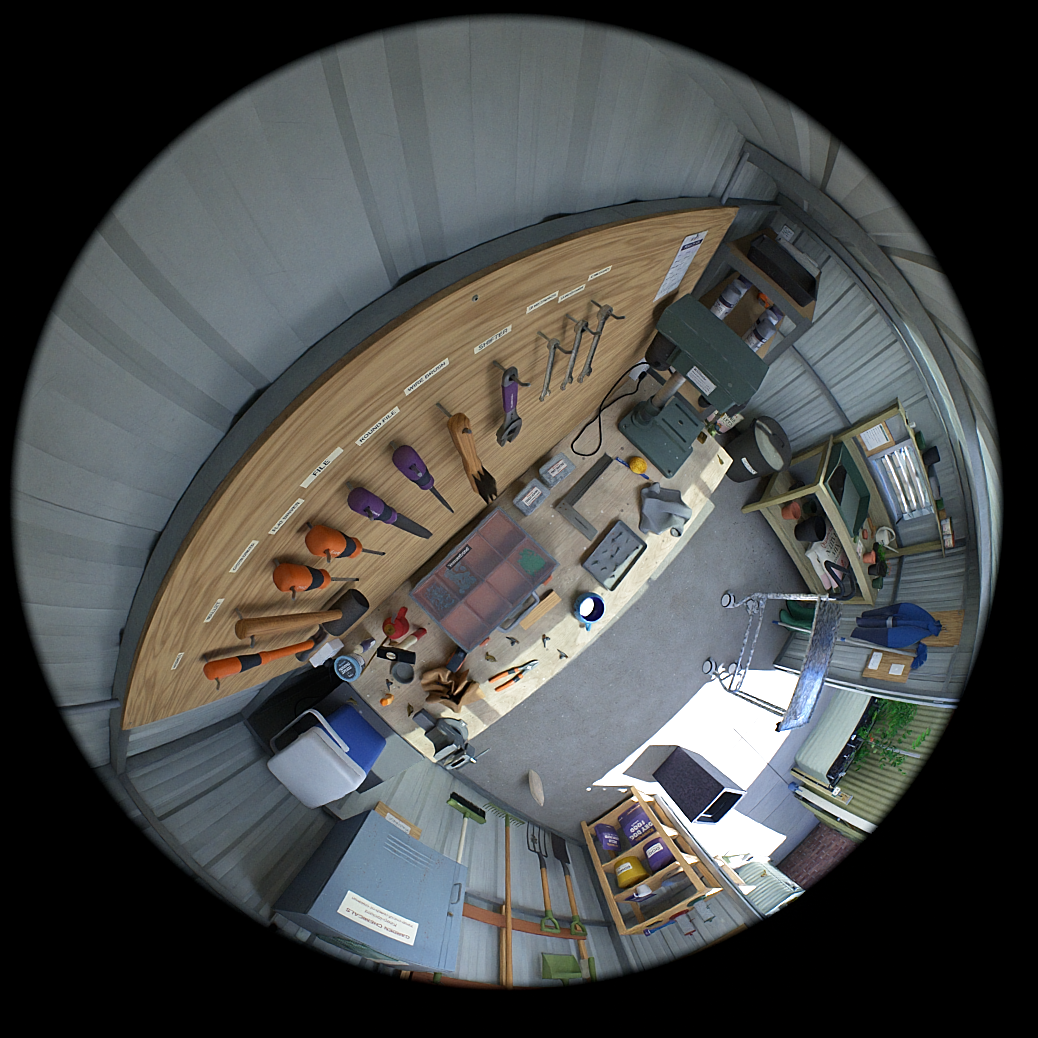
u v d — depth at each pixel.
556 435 0.996
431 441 0.407
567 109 0.106
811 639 0.910
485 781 1.551
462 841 0.849
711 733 1.597
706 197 0.342
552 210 0.252
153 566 0.158
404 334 0.218
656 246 0.349
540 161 0.162
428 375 0.287
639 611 1.843
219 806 0.278
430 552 0.953
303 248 0.126
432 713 0.907
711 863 0.514
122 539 0.126
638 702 1.696
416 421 0.340
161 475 0.143
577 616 0.947
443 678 0.896
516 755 1.611
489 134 0.113
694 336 0.589
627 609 1.847
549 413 0.727
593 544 1.047
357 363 0.205
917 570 0.680
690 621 1.821
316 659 0.785
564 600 1.005
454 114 0.083
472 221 0.202
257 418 0.189
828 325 0.850
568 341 0.460
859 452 1.075
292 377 0.197
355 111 0.052
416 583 0.951
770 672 1.690
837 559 1.420
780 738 1.503
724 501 2.013
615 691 1.721
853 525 1.105
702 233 0.388
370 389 0.241
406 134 0.090
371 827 0.543
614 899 0.524
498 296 0.256
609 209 0.266
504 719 1.679
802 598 1.225
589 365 0.524
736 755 1.516
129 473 0.108
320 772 0.586
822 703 1.538
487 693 0.930
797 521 1.696
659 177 0.241
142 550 0.156
